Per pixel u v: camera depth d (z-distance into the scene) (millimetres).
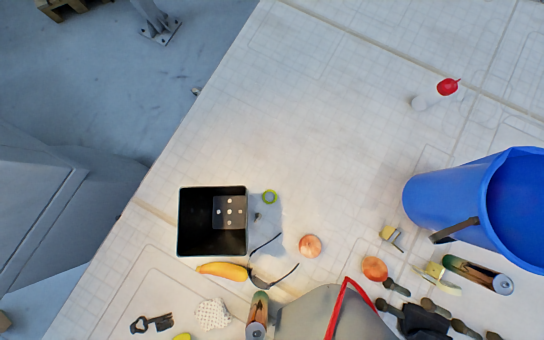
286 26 710
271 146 645
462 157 636
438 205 468
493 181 510
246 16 1628
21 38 1611
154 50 1587
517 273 584
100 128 1494
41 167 569
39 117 1510
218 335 565
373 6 720
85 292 584
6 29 1624
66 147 938
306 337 412
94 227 870
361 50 694
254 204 618
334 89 673
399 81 676
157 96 1529
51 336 567
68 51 1591
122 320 572
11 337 1288
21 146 610
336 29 707
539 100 663
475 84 673
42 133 1491
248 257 595
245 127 655
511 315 568
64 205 691
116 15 1637
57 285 1333
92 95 1534
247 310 574
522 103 662
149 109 1514
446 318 556
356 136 649
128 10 1643
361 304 481
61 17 1619
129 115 1508
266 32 707
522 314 568
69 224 747
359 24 710
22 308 1313
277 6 723
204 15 1632
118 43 1599
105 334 567
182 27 1617
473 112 658
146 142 1476
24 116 1512
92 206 803
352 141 646
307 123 656
